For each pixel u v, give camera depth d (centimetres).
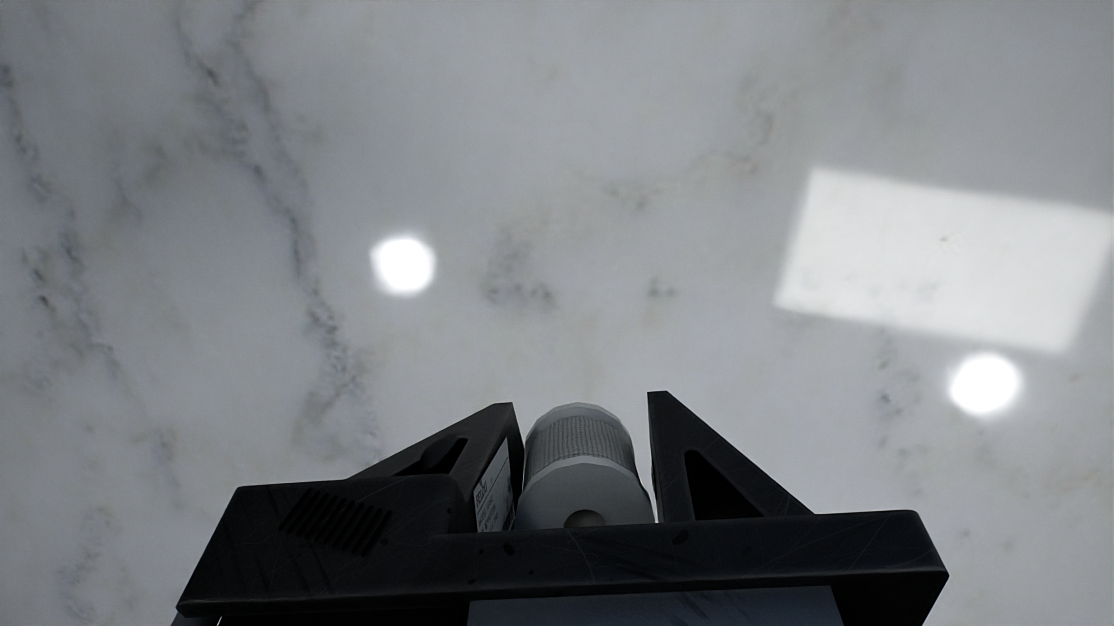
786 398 29.1
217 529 7.7
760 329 28.1
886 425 29.0
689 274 27.6
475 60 25.5
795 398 29.0
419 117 26.5
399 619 7.5
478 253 28.2
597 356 29.3
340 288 29.4
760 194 26.1
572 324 28.9
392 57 25.8
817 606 6.3
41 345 32.1
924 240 26.1
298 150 27.4
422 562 7.0
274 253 29.2
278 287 29.7
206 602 7.0
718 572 6.4
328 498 7.9
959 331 27.2
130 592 37.3
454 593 6.7
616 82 25.2
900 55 23.9
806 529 6.7
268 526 7.6
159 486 34.4
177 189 28.6
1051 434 28.4
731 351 28.6
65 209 29.5
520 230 27.7
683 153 25.9
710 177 26.1
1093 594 30.9
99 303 31.0
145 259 29.9
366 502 7.7
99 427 33.5
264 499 8.0
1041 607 31.5
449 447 10.7
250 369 31.4
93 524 35.8
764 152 25.6
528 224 27.5
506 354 29.7
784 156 25.6
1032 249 25.8
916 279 26.7
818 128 25.1
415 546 7.2
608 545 6.8
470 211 27.6
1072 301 26.3
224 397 32.1
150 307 30.8
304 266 29.2
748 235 26.8
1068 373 27.4
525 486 11.4
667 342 28.7
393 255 28.6
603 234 27.4
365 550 7.2
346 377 31.0
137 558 36.4
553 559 6.8
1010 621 31.9
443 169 27.1
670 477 10.4
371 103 26.5
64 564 37.1
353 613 7.7
